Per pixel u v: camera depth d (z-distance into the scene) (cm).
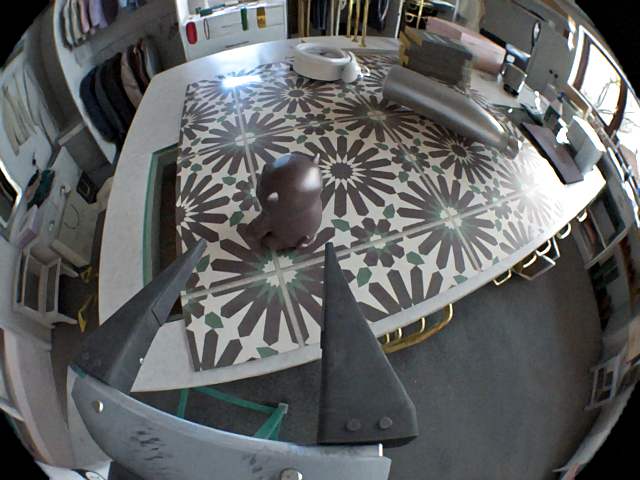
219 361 20.8
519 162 35.1
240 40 128.7
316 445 6.2
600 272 101.6
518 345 99.6
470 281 24.7
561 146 41.3
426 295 23.9
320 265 25.6
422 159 33.2
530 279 117.2
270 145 33.9
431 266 25.5
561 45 69.0
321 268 25.4
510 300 113.1
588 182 37.0
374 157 32.9
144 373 19.5
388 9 136.4
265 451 5.4
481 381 93.2
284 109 38.4
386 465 5.0
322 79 41.8
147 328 10.3
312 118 37.0
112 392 6.5
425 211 28.8
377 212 28.6
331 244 16.6
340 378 8.1
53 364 82.3
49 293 86.2
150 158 34.1
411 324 110.4
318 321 22.9
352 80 41.4
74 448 15.2
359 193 29.9
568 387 74.7
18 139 59.6
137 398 87.3
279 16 120.0
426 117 38.7
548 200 31.1
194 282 24.5
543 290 114.1
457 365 99.0
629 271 53.7
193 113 39.2
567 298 108.9
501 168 33.7
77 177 128.4
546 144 39.6
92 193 141.3
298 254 26.1
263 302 23.7
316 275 25.1
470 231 27.6
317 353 21.6
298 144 34.0
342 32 167.8
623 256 63.7
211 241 26.8
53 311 81.7
